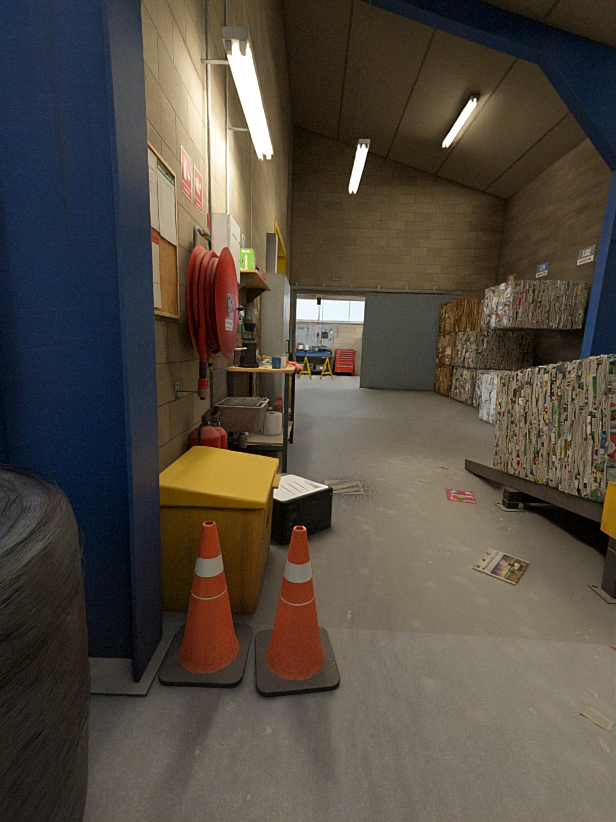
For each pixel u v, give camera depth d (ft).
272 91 18.310
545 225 26.490
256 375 16.184
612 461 6.505
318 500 7.697
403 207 32.310
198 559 4.427
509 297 21.556
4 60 3.580
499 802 3.356
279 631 4.433
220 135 9.331
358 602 5.764
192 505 5.042
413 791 3.397
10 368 4.045
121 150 3.468
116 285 3.882
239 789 3.359
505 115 23.141
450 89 22.520
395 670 4.601
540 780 3.540
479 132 25.260
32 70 3.587
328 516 7.971
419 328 33.719
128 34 3.555
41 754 2.193
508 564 6.899
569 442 7.259
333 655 4.693
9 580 1.967
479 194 32.042
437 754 3.701
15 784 2.036
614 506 5.947
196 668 4.407
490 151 26.773
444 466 12.577
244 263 10.985
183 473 5.499
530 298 21.104
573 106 17.843
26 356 4.020
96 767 3.501
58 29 3.529
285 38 22.870
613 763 3.725
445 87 22.493
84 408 4.100
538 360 26.496
